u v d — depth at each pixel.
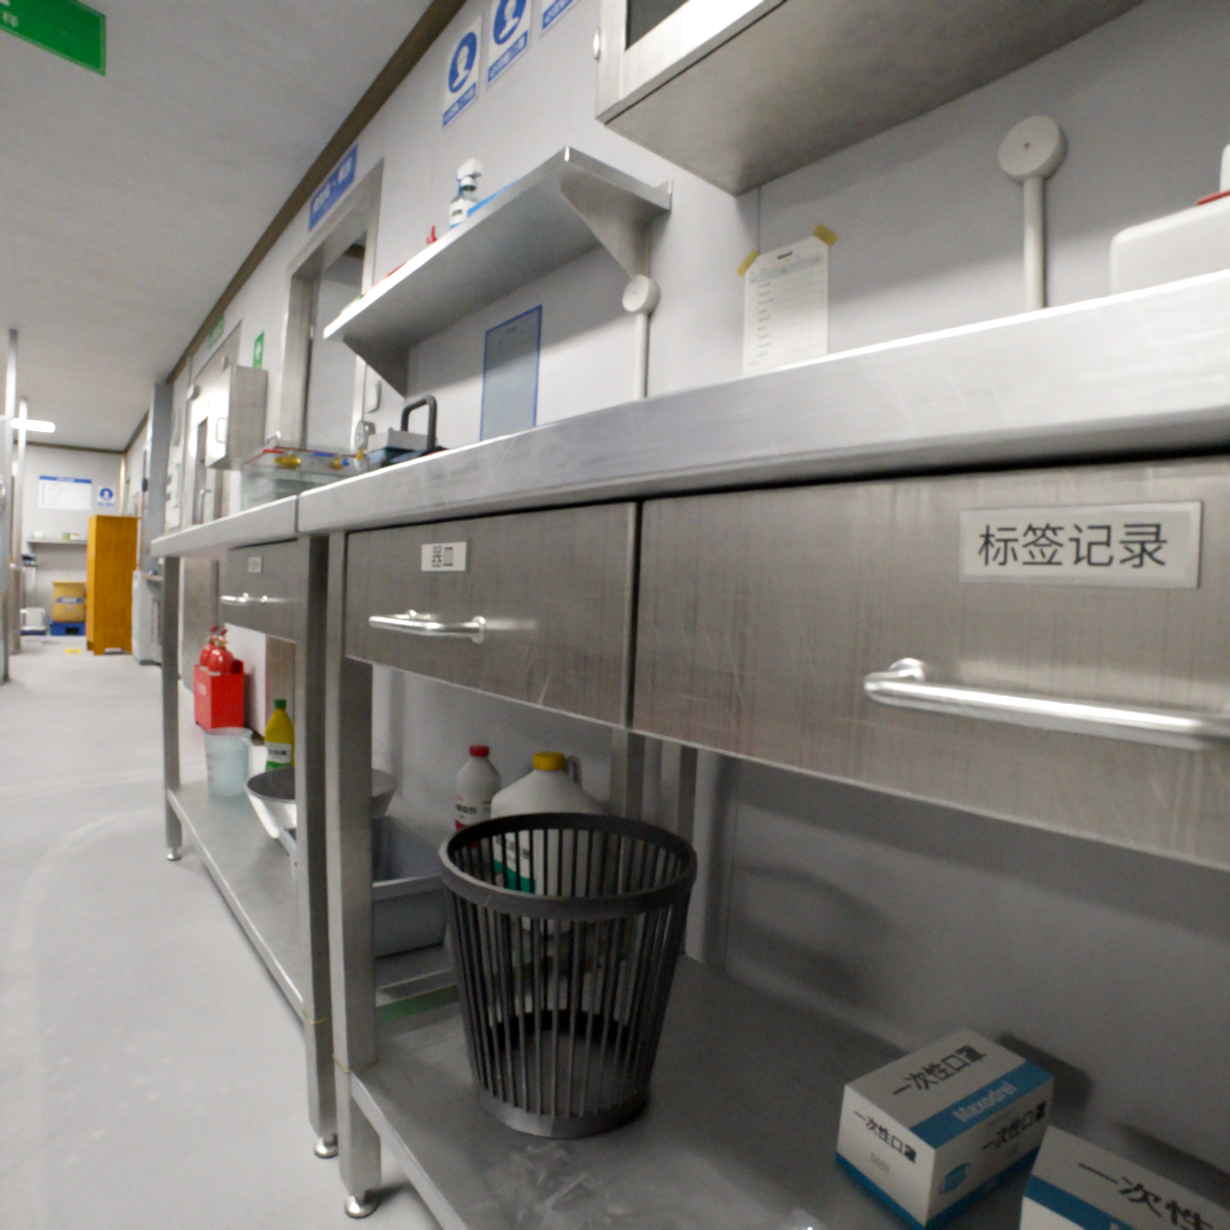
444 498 0.482
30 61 2.094
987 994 0.782
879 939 0.894
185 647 4.598
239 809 1.607
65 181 2.728
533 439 0.402
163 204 2.918
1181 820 0.195
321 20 1.909
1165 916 0.648
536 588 0.451
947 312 0.826
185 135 2.438
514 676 0.470
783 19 0.703
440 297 1.603
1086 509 0.216
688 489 0.355
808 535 0.300
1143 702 0.204
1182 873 0.639
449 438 1.780
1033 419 0.202
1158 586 0.200
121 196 2.844
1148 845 0.201
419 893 1.013
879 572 0.275
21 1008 1.078
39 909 1.414
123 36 1.979
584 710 0.415
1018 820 0.233
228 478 3.788
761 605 0.319
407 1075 0.735
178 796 1.662
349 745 0.722
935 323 0.838
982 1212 0.567
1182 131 0.635
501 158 1.622
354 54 2.046
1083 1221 0.470
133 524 6.297
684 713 0.355
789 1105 0.709
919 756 0.262
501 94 1.630
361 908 0.737
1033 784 0.229
